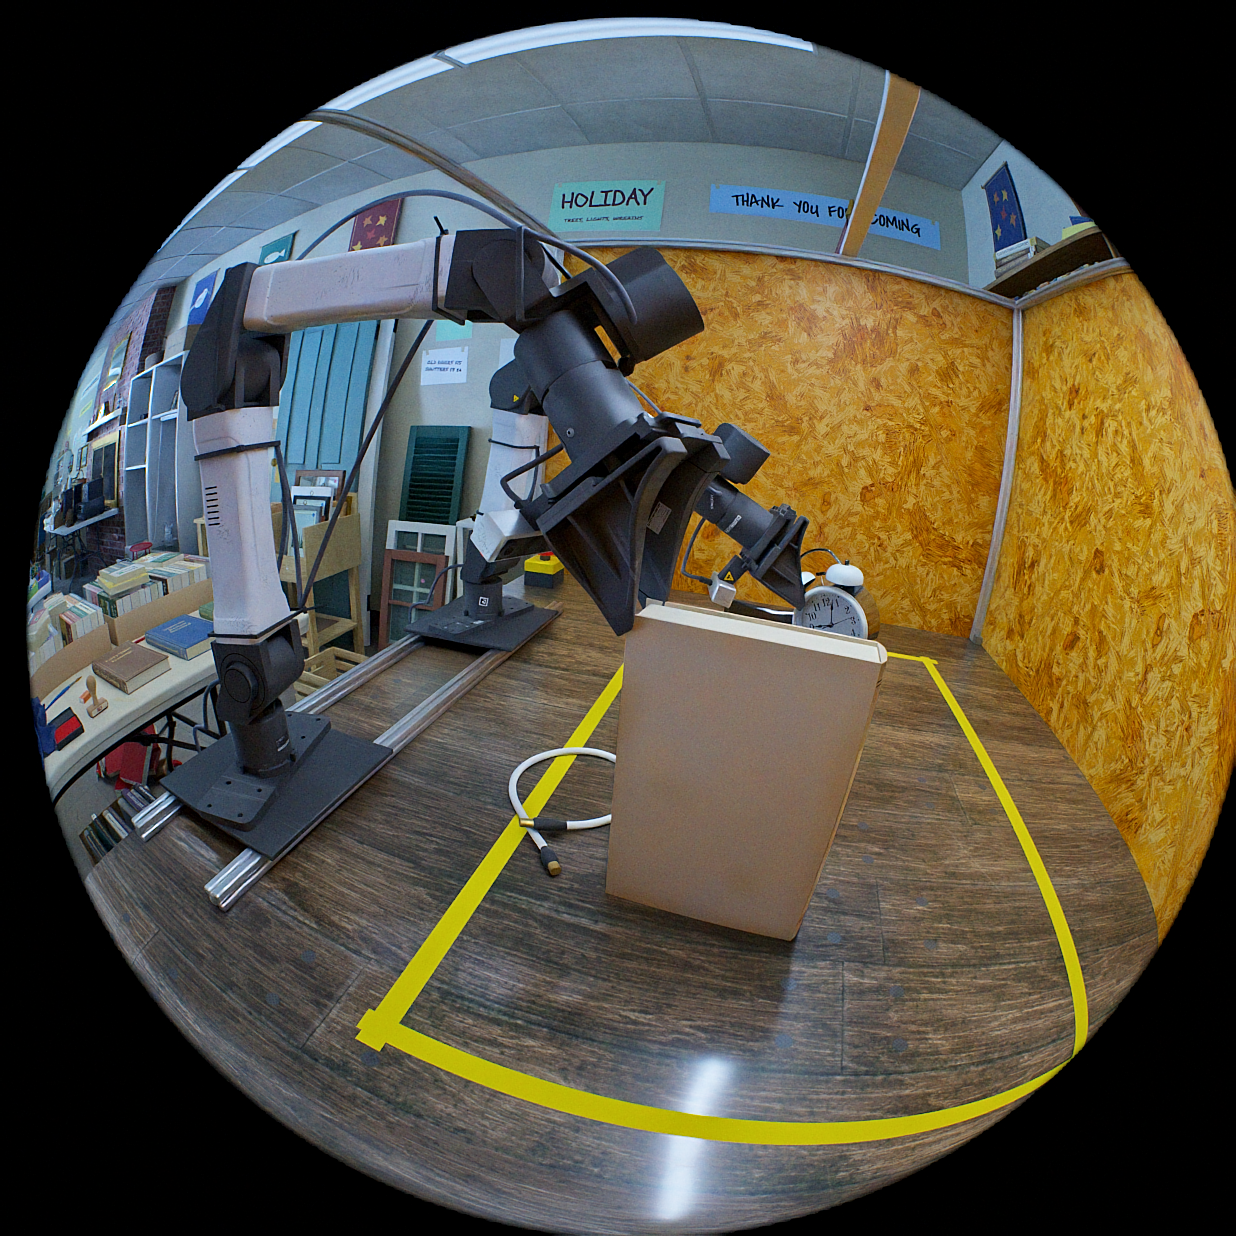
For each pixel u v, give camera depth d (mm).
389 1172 151
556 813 525
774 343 1066
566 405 329
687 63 1179
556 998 327
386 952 338
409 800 512
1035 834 500
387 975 318
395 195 302
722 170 1999
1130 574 555
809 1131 222
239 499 364
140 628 1007
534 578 1215
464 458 2651
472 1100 237
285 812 422
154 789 1451
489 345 2521
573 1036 298
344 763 508
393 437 2785
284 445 2744
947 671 954
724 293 1053
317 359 2609
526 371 345
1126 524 566
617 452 326
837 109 1346
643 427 297
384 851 439
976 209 1612
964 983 326
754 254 1007
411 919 374
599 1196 175
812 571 1204
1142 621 517
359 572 2815
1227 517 282
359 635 2715
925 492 1088
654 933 394
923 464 1071
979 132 970
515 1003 318
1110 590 611
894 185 1828
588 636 971
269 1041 225
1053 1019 255
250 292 295
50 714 579
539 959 359
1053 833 498
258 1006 250
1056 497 803
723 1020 317
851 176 1867
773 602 1246
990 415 995
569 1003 324
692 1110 246
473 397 2625
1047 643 806
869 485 1115
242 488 363
